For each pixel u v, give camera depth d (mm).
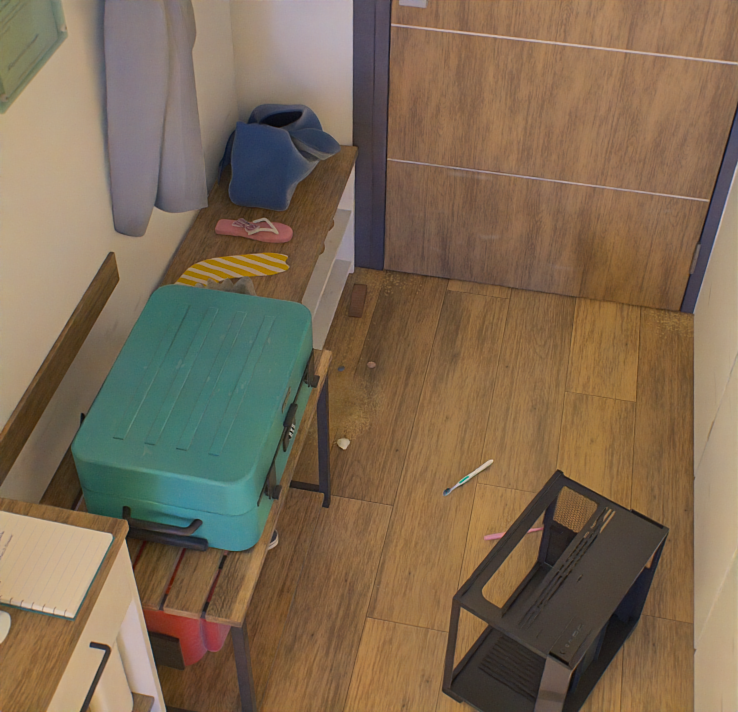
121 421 2033
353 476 2889
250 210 2944
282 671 2483
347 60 3008
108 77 2156
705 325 3090
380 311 3351
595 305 3384
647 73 2844
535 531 2770
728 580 2273
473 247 3349
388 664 2499
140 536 2066
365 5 2874
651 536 2307
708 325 3038
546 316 3345
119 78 2150
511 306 3376
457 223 3299
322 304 3295
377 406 3069
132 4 2061
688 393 3122
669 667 2503
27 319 2066
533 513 2346
